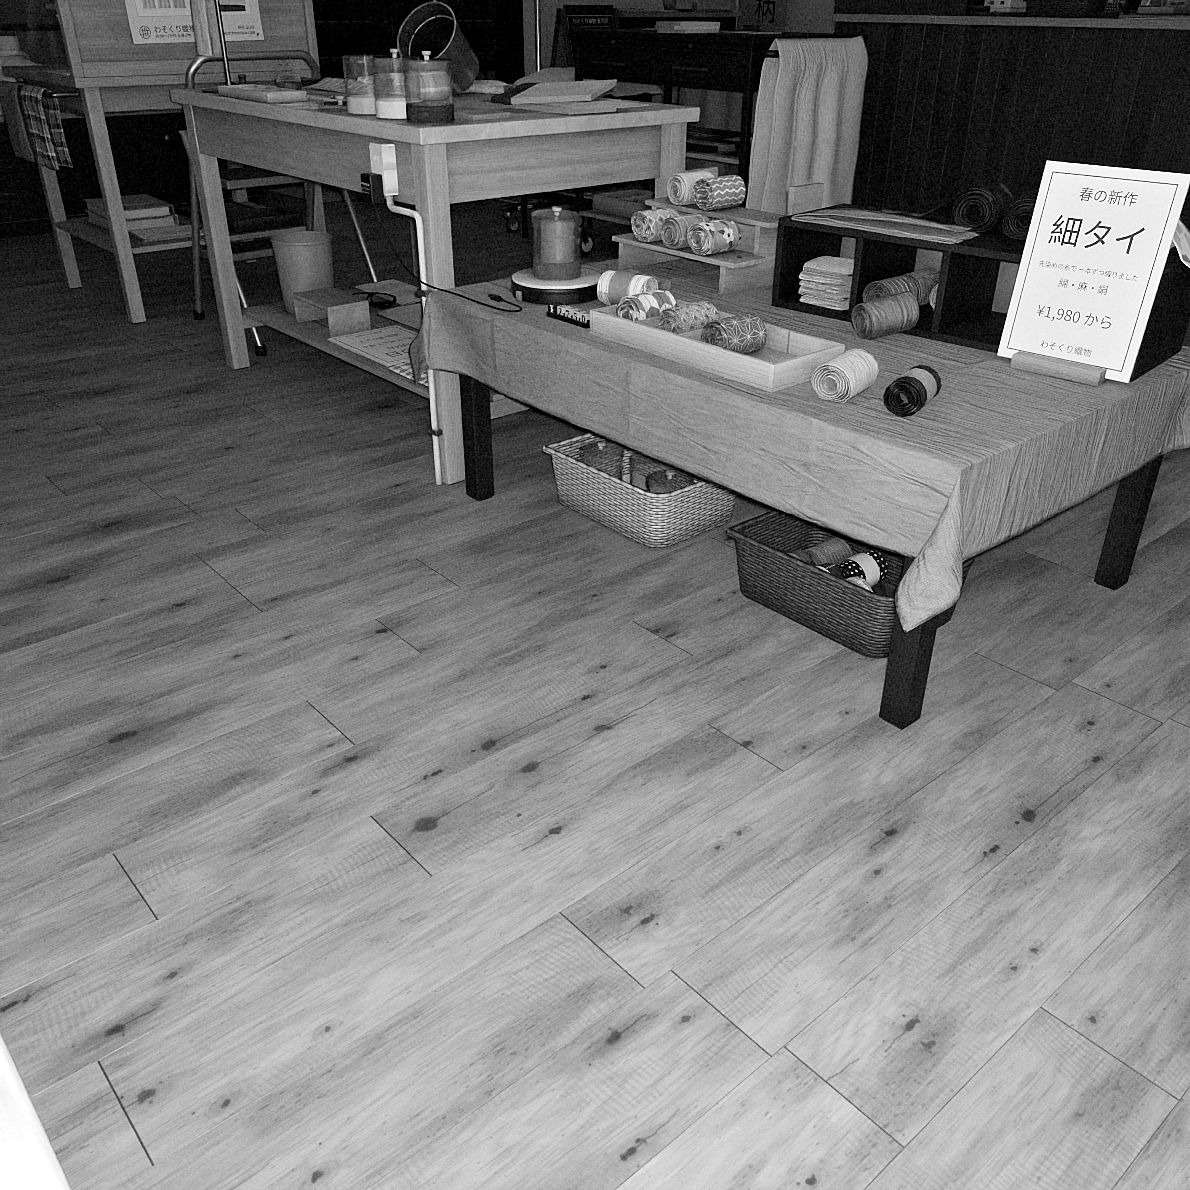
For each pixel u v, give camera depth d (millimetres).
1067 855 1370
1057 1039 1127
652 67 3866
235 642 1808
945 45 4657
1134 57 4113
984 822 1424
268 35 3460
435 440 2342
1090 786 1491
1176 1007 1164
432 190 2088
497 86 2697
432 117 2040
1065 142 4407
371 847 1374
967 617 1898
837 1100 1063
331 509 2279
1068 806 1454
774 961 1216
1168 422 1754
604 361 1788
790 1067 1095
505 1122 1040
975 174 4741
